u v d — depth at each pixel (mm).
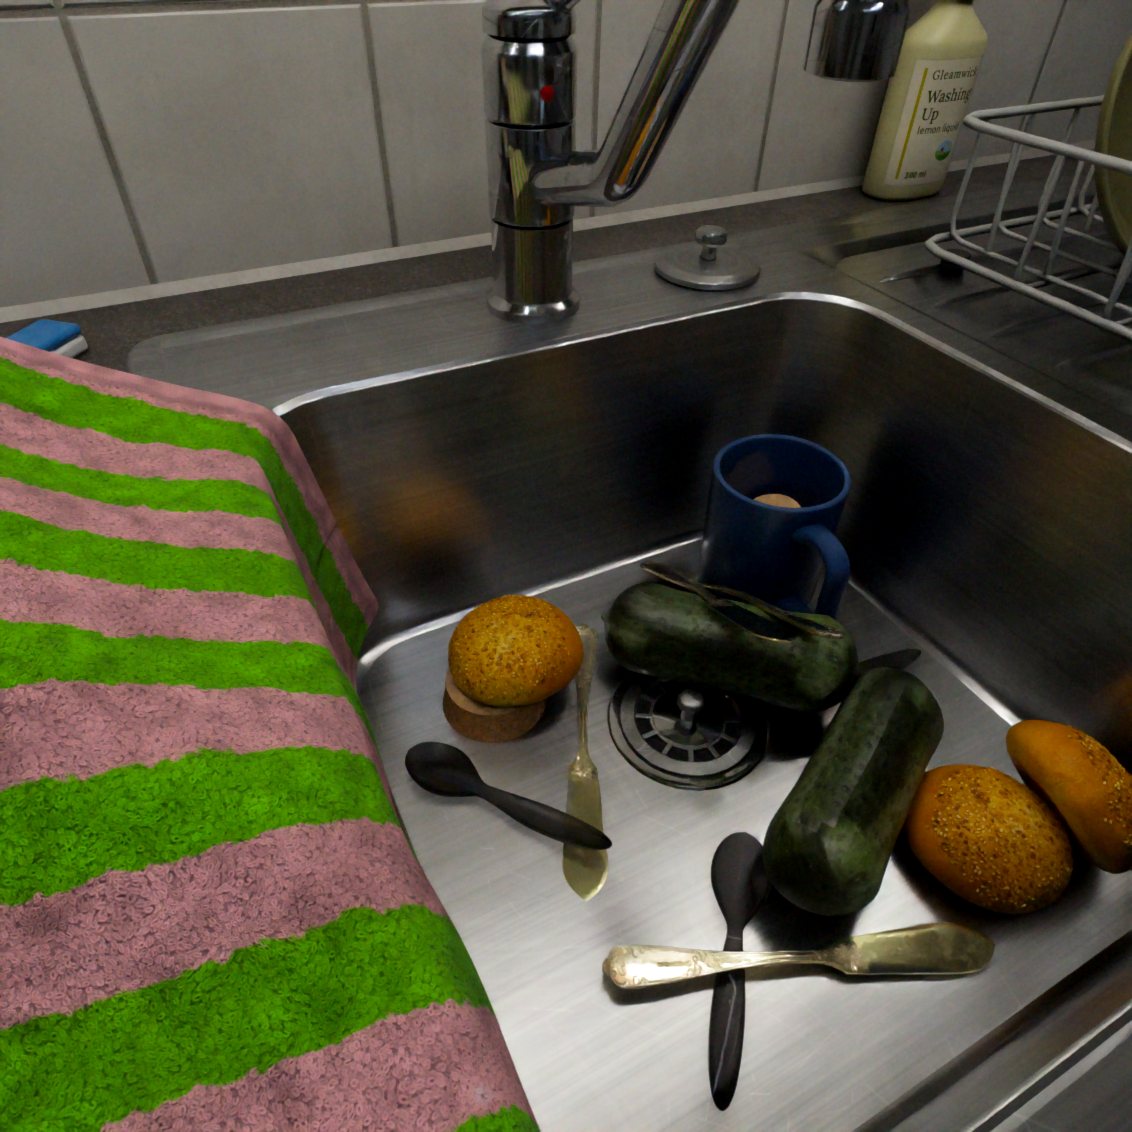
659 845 386
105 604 226
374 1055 164
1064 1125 161
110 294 458
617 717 442
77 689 193
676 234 565
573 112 389
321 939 176
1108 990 241
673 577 484
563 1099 305
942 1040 323
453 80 475
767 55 560
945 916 362
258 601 259
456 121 490
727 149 591
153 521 272
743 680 423
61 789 180
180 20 400
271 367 399
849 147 642
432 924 190
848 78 212
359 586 444
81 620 216
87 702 192
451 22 456
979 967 343
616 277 496
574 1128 298
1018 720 445
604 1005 331
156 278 466
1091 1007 226
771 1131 299
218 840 184
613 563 542
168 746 194
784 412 530
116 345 420
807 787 355
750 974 341
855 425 502
